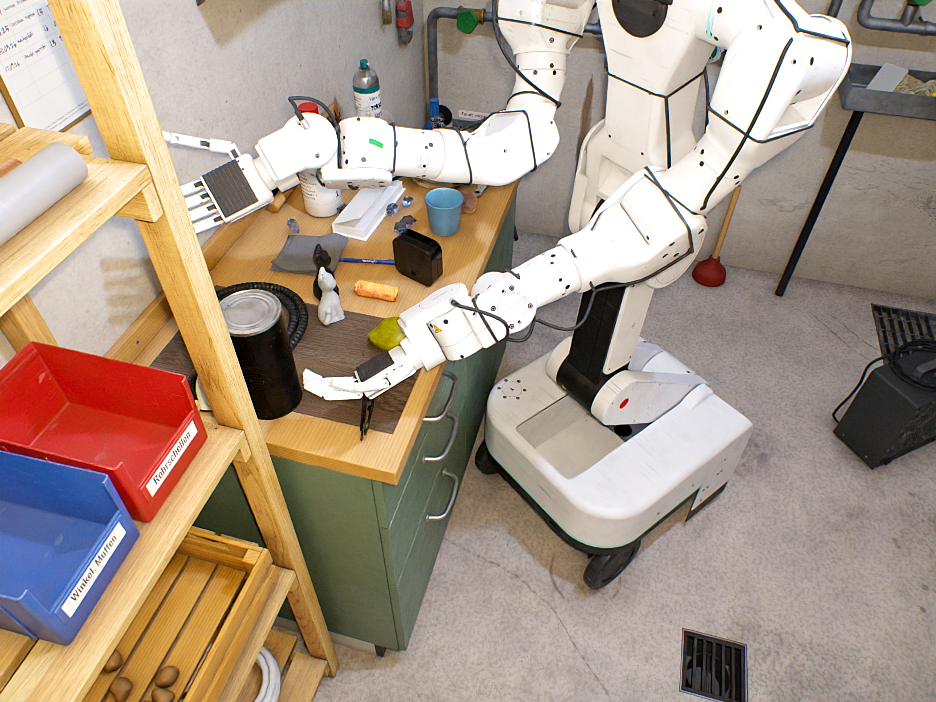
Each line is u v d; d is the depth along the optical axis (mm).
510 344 2474
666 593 1821
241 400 941
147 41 1137
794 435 2194
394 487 1193
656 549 1910
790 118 930
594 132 1255
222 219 1055
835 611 1790
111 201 629
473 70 2523
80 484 792
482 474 2081
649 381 1580
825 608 1795
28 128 715
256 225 1531
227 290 1350
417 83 2514
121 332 1214
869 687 1658
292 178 1050
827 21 879
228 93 1386
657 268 1084
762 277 2752
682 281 2731
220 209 1045
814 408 2274
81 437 950
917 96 1973
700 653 1766
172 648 1164
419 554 1535
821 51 840
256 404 1116
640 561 1885
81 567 746
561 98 2507
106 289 1157
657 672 1679
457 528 1952
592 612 1783
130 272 1207
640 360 1877
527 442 1697
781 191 2528
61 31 589
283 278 1402
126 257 1189
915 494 2043
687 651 1822
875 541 1933
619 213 1072
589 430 1927
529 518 1976
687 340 2495
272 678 1496
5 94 899
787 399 2300
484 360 1909
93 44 590
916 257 2566
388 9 2015
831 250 2638
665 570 1867
